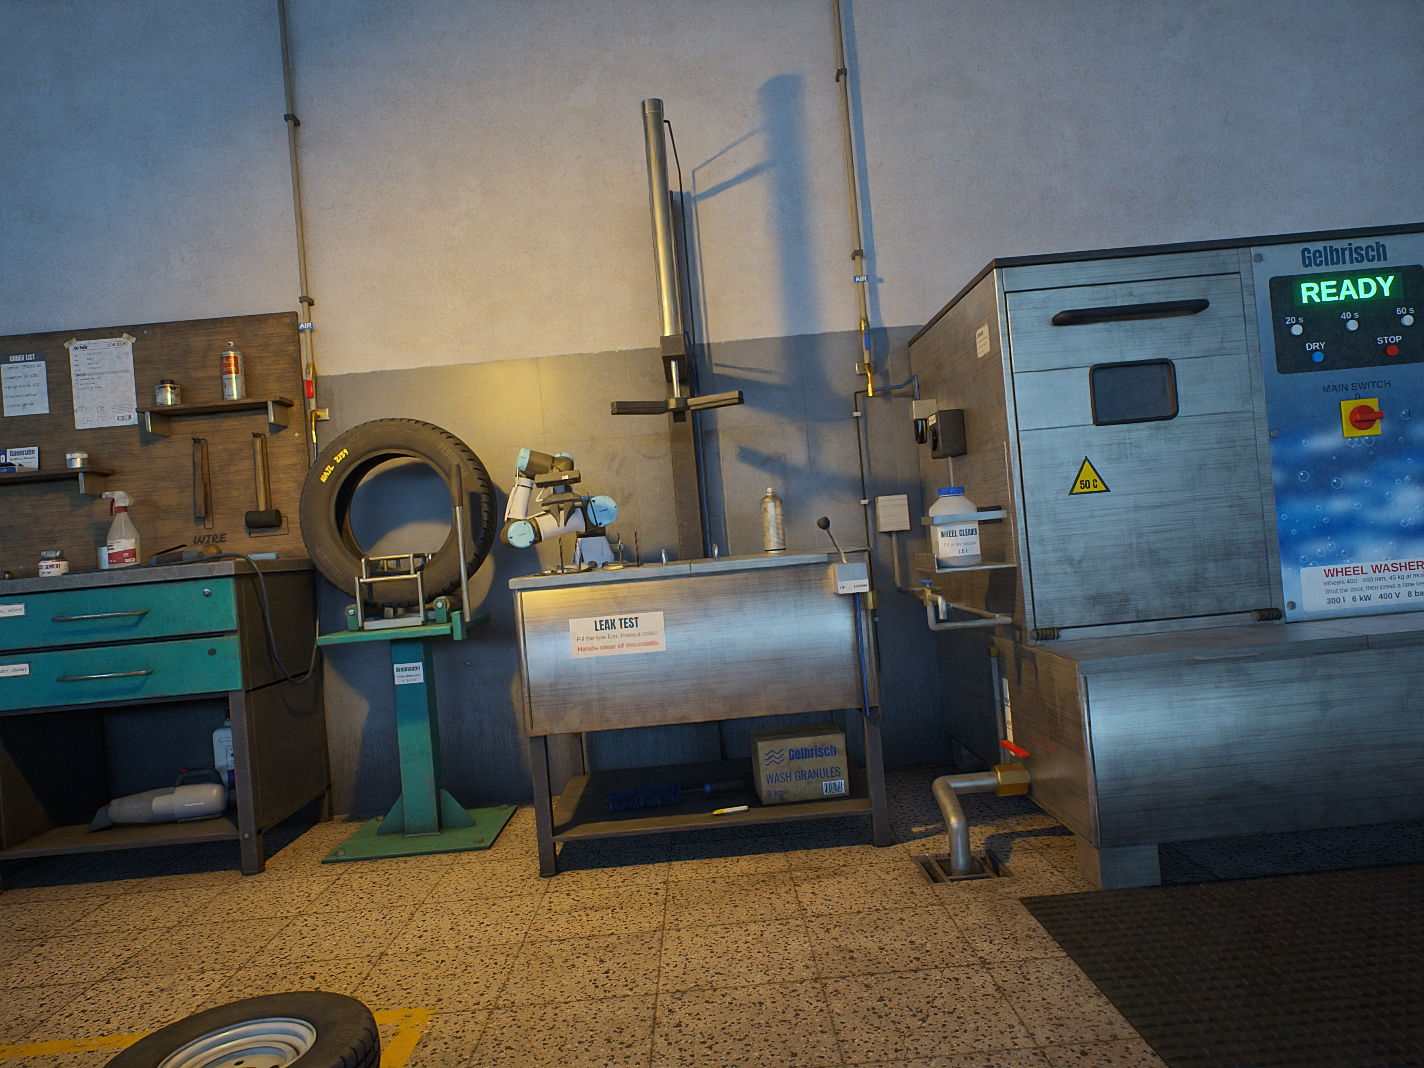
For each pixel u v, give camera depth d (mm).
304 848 2997
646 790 2769
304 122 3409
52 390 3358
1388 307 2422
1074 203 3428
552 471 2764
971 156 3427
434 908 2372
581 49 3421
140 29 3409
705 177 3418
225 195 3403
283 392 3365
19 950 2331
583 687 2531
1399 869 2082
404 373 3399
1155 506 2406
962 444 2790
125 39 3408
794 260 3417
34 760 2966
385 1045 1709
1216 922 1895
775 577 2540
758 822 2540
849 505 3405
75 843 2814
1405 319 2415
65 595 2774
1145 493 2406
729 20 3427
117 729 3329
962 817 2341
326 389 3396
